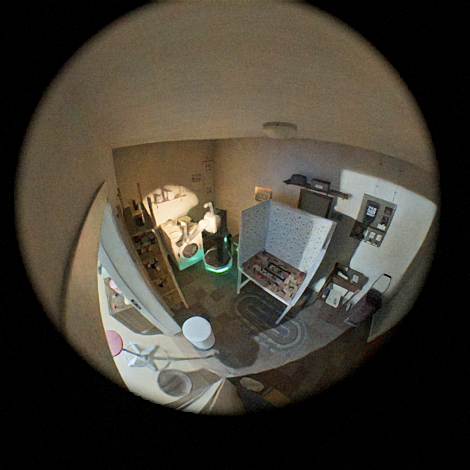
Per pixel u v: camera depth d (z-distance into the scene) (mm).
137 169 2000
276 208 1703
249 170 2390
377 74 62
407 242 648
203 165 2894
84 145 276
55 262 67
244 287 2138
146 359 785
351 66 85
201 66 173
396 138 263
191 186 2853
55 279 54
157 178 2302
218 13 51
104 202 471
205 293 2019
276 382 583
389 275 829
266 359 939
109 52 62
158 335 1198
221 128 1104
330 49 73
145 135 1027
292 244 1627
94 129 386
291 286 1378
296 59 127
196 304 1805
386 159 800
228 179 2861
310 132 907
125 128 574
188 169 2690
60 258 81
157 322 1008
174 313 1602
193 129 1076
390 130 233
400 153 448
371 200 1044
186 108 449
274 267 1702
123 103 260
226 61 161
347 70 100
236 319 1571
